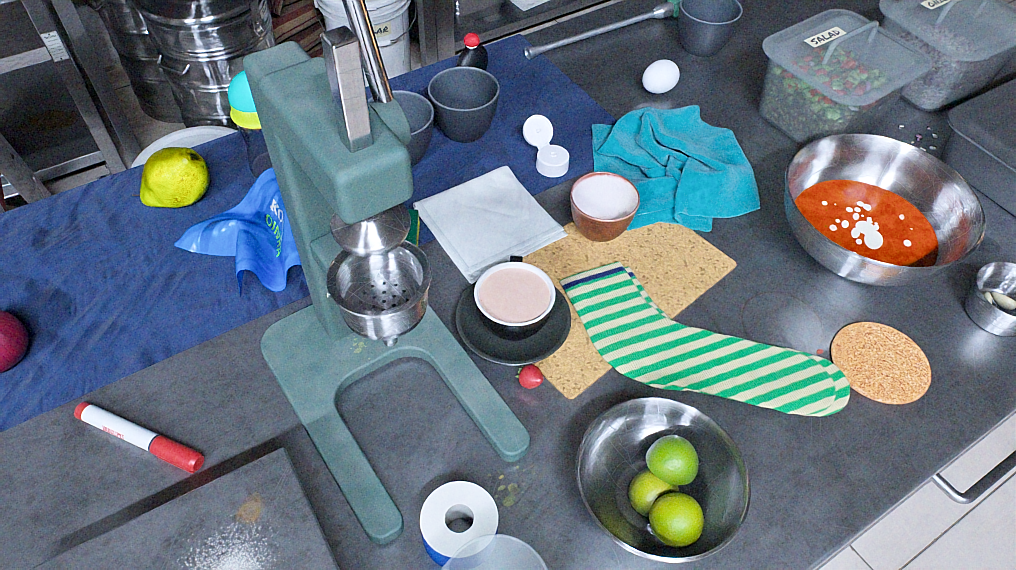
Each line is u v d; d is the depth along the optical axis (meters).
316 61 0.498
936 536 1.559
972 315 0.806
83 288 0.803
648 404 0.685
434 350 0.741
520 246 0.852
